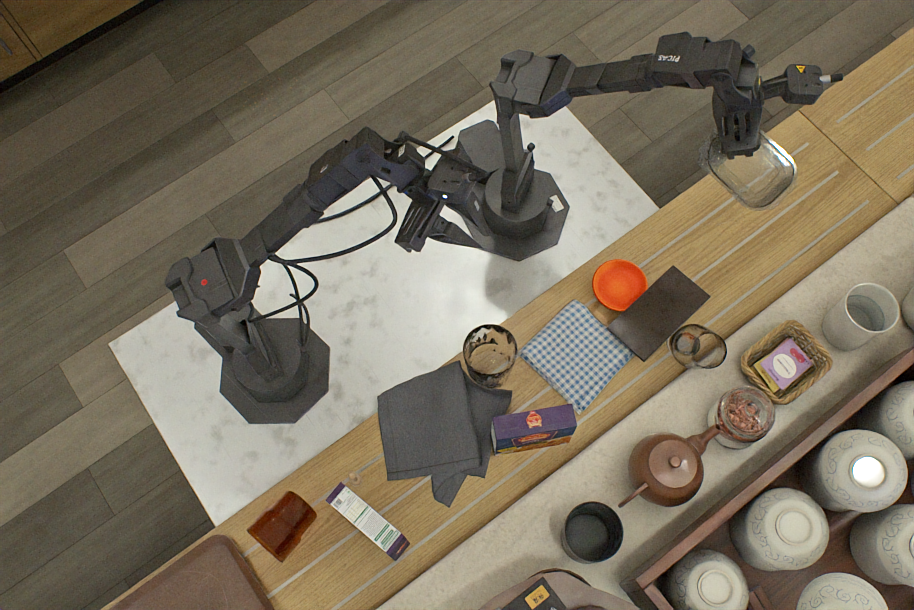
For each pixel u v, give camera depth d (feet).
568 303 5.048
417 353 5.227
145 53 8.836
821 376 4.526
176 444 5.057
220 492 4.945
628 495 4.464
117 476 7.200
